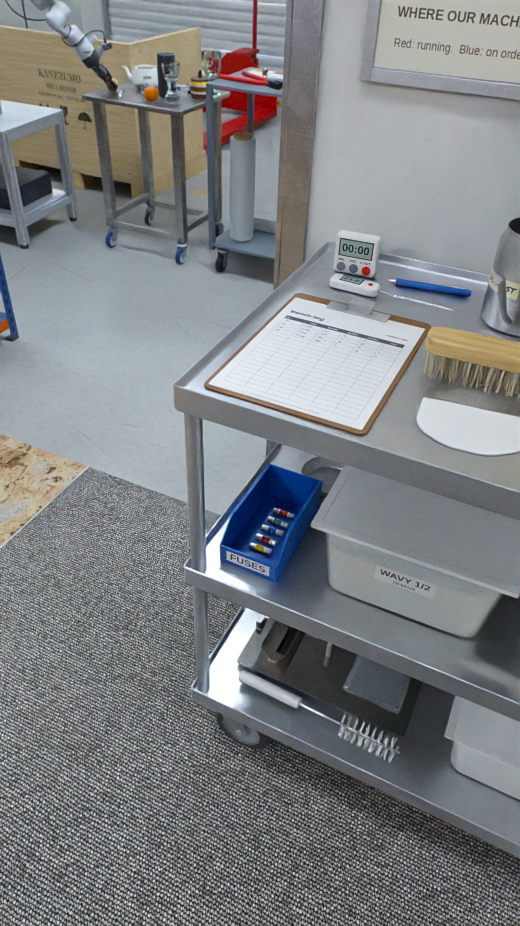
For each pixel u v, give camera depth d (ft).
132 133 12.133
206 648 4.091
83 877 4.091
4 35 12.171
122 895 4.025
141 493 6.688
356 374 3.077
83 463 7.010
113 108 12.024
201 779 4.552
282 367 3.103
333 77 3.715
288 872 4.143
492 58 3.319
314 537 3.891
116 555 6.053
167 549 6.127
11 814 4.352
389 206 3.970
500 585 2.989
